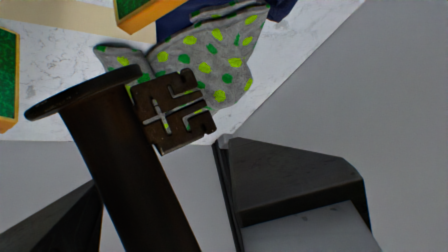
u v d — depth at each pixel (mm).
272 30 422
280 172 90
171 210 126
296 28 428
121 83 120
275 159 101
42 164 497
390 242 376
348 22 431
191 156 608
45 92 428
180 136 127
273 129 532
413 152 360
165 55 407
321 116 458
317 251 69
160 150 126
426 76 353
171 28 381
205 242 546
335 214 76
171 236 124
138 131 123
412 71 365
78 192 128
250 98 536
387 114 384
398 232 369
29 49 369
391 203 376
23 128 479
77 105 116
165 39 391
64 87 428
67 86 427
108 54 380
